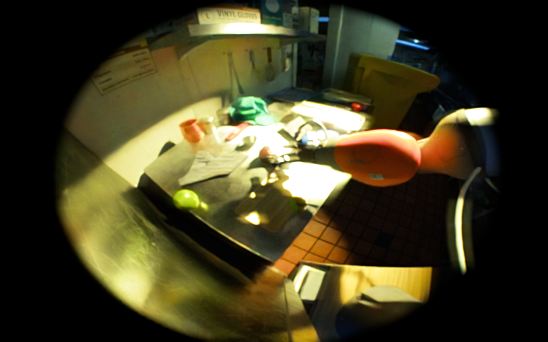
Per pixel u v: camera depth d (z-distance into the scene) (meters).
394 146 0.204
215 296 0.141
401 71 0.765
